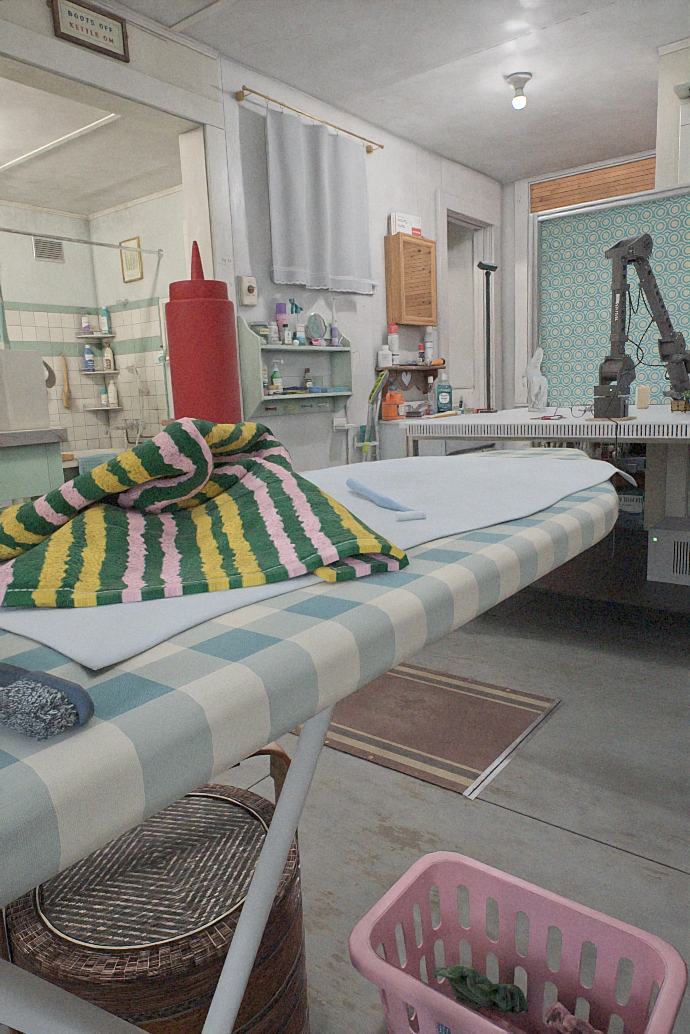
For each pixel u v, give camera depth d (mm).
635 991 939
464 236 5216
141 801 190
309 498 377
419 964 1063
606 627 2719
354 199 3594
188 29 2719
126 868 874
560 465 717
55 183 4567
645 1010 924
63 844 172
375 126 3812
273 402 3322
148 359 5246
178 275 4904
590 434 2197
